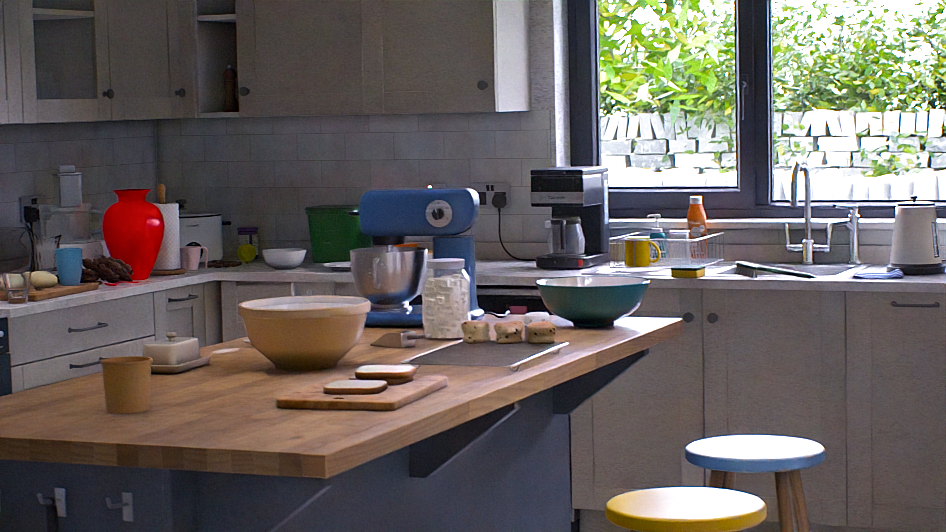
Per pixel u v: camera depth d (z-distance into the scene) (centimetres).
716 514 392.7
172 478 339.1
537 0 693.0
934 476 593.5
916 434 594.5
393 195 504.2
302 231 736.8
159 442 339.6
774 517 613.3
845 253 656.2
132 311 636.6
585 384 504.5
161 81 702.5
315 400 371.6
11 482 351.8
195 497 346.2
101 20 666.2
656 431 626.8
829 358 602.2
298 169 735.2
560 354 442.4
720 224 671.0
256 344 425.2
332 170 729.6
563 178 655.5
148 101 693.5
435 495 441.2
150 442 339.8
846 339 599.7
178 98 711.8
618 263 652.0
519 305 638.1
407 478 427.4
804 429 607.9
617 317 490.2
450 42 672.2
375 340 464.8
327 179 730.8
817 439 606.6
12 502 352.1
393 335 461.0
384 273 502.6
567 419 519.1
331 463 325.9
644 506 401.8
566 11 702.9
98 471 344.3
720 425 617.6
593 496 636.5
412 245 659.4
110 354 625.2
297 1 693.7
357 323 425.4
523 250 701.3
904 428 595.8
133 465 339.0
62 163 701.7
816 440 606.7
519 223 702.3
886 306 594.0
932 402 591.8
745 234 670.2
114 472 343.0
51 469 348.2
